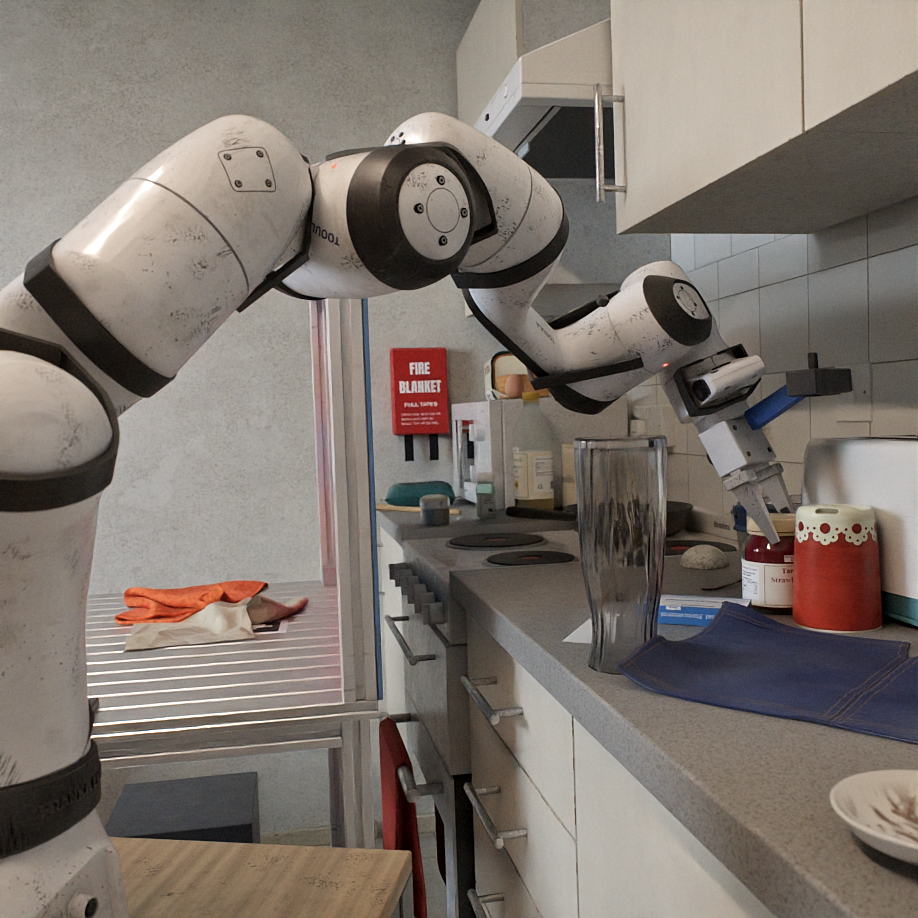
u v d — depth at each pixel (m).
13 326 0.587
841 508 0.914
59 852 0.544
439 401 2.460
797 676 0.763
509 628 1.012
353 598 1.071
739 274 1.674
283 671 1.212
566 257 1.911
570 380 0.999
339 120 2.420
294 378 2.426
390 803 1.587
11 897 0.510
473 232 0.704
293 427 2.431
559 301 2.209
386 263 0.660
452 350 2.502
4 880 0.513
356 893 0.671
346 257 0.679
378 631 1.069
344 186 0.667
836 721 0.648
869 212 1.294
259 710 1.054
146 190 0.598
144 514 2.369
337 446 1.052
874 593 0.915
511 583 1.241
